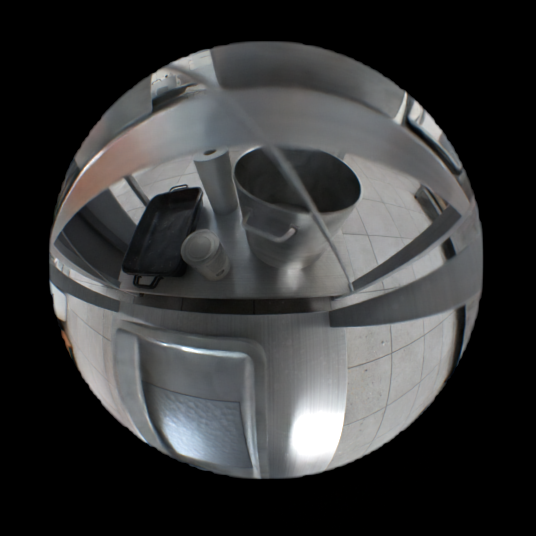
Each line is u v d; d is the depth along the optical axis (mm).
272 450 148
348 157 1061
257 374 165
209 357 224
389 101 65
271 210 224
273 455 136
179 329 287
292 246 301
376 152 50
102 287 526
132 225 557
